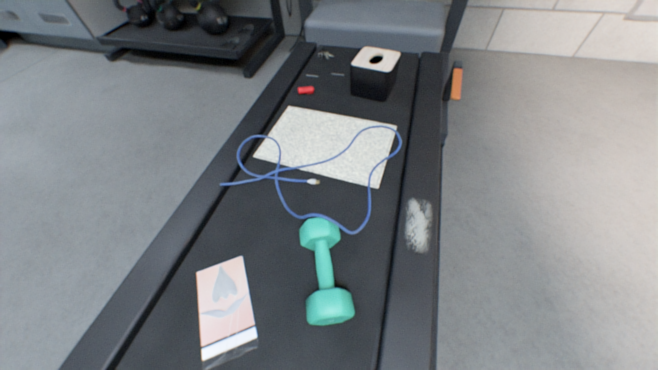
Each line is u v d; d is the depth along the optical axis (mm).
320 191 686
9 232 838
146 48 1368
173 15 1385
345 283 539
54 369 601
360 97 928
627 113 1015
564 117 1022
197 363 469
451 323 613
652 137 932
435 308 630
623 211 763
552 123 1005
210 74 1375
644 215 752
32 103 1300
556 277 662
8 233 836
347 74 1025
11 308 691
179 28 1455
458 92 856
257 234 620
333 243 563
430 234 582
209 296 538
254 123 855
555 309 619
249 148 794
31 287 723
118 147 1061
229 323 505
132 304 526
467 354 575
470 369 558
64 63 1548
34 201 912
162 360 474
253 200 681
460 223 769
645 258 678
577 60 1261
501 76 1215
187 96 1260
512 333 594
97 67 1494
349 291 529
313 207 657
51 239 814
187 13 1603
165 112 1190
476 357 571
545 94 1116
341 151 766
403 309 493
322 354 466
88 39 1600
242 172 742
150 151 1035
